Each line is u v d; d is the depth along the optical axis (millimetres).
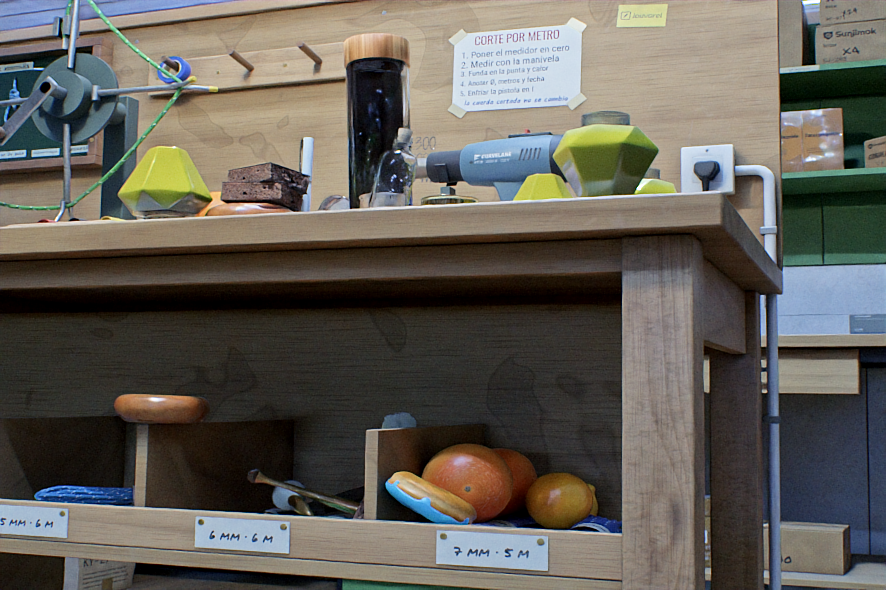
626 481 1023
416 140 1854
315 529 1135
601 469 1393
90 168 2077
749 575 1534
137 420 1229
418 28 1874
